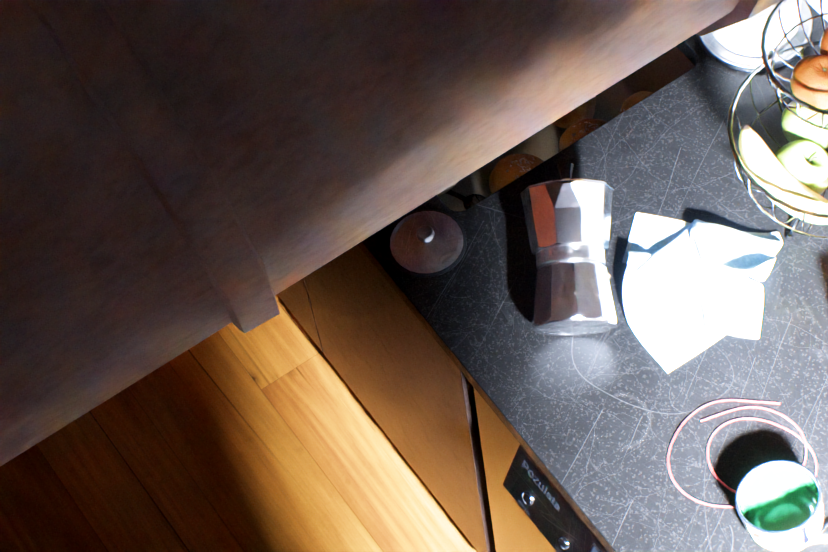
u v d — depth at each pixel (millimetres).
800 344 2615
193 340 400
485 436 2850
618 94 3093
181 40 317
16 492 3583
